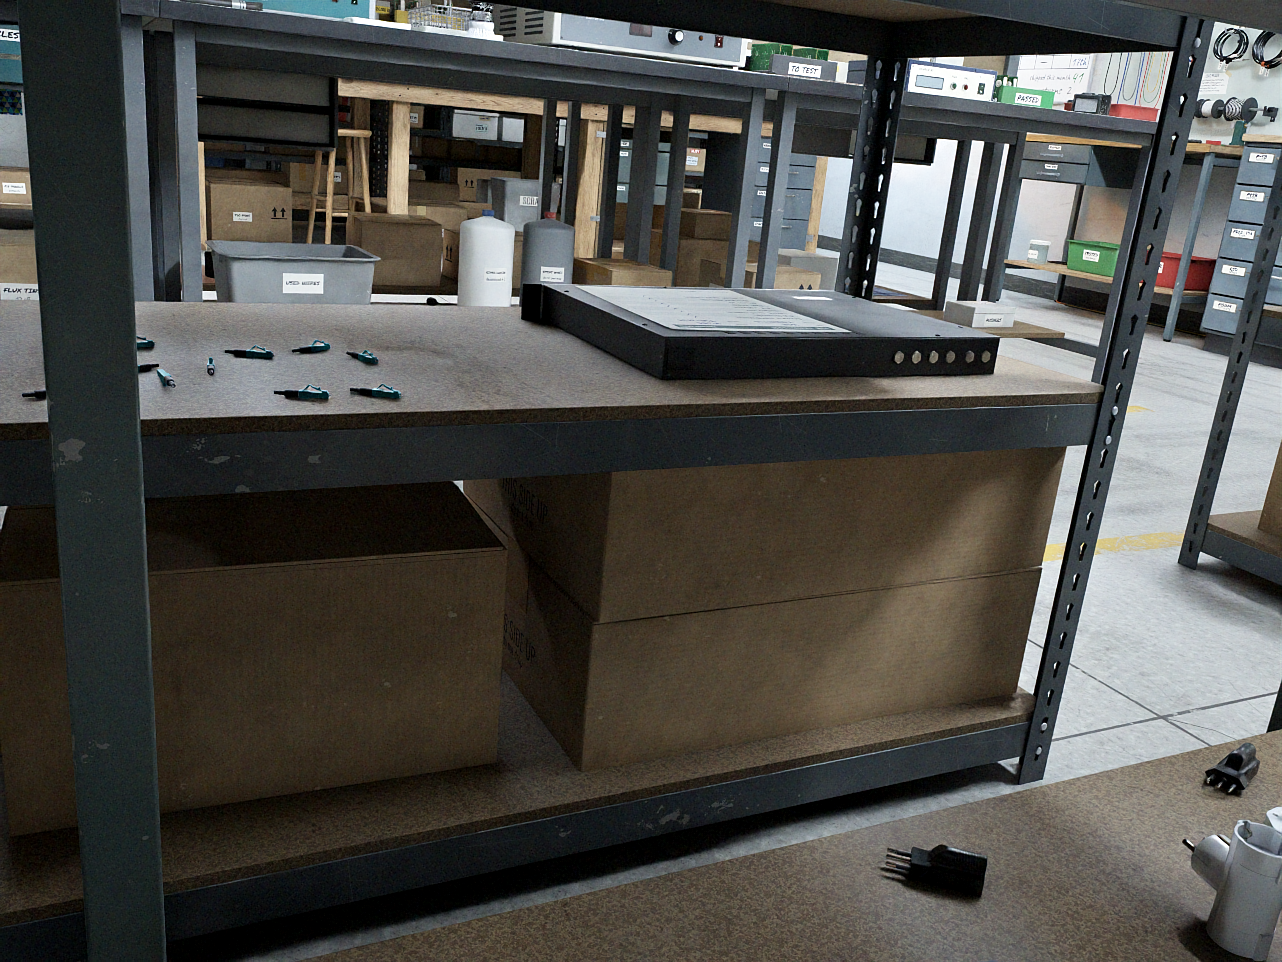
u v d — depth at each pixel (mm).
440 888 1105
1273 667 1792
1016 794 1012
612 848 1191
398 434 898
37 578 913
